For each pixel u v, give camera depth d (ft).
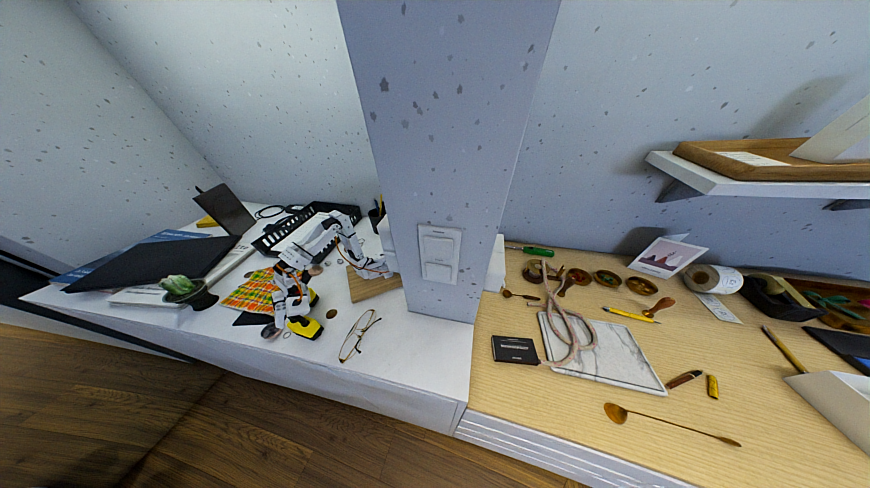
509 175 0.832
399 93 0.728
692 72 1.535
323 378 2.143
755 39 1.412
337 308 1.939
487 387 1.561
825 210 1.940
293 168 2.901
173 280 1.768
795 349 1.778
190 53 2.224
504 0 0.545
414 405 2.023
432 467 3.318
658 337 1.836
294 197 3.294
